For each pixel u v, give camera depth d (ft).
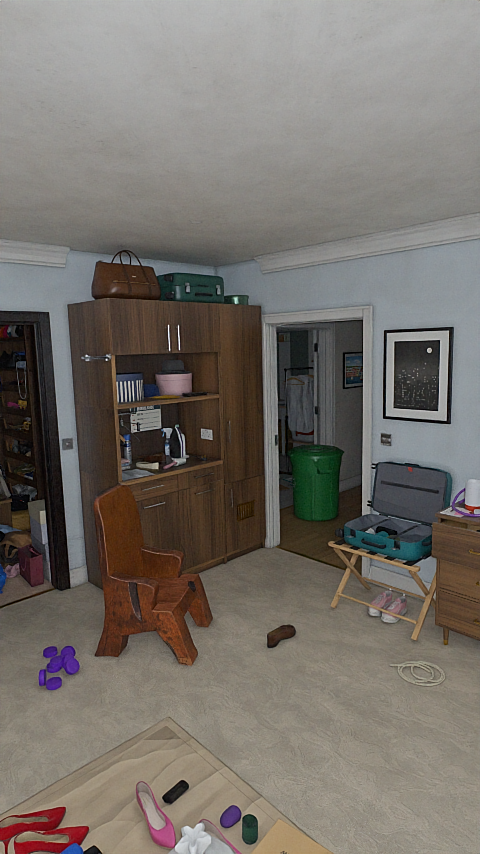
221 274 16.221
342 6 3.936
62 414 13.268
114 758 7.936
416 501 11.940
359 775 7.532
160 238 11.965
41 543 14.236
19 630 11.729
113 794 7.292
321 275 13.605
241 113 5.689
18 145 6.397
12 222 10.140
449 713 8.739
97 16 3.975
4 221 10.047
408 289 11.968
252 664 10.237
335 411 21.390
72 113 5.579
